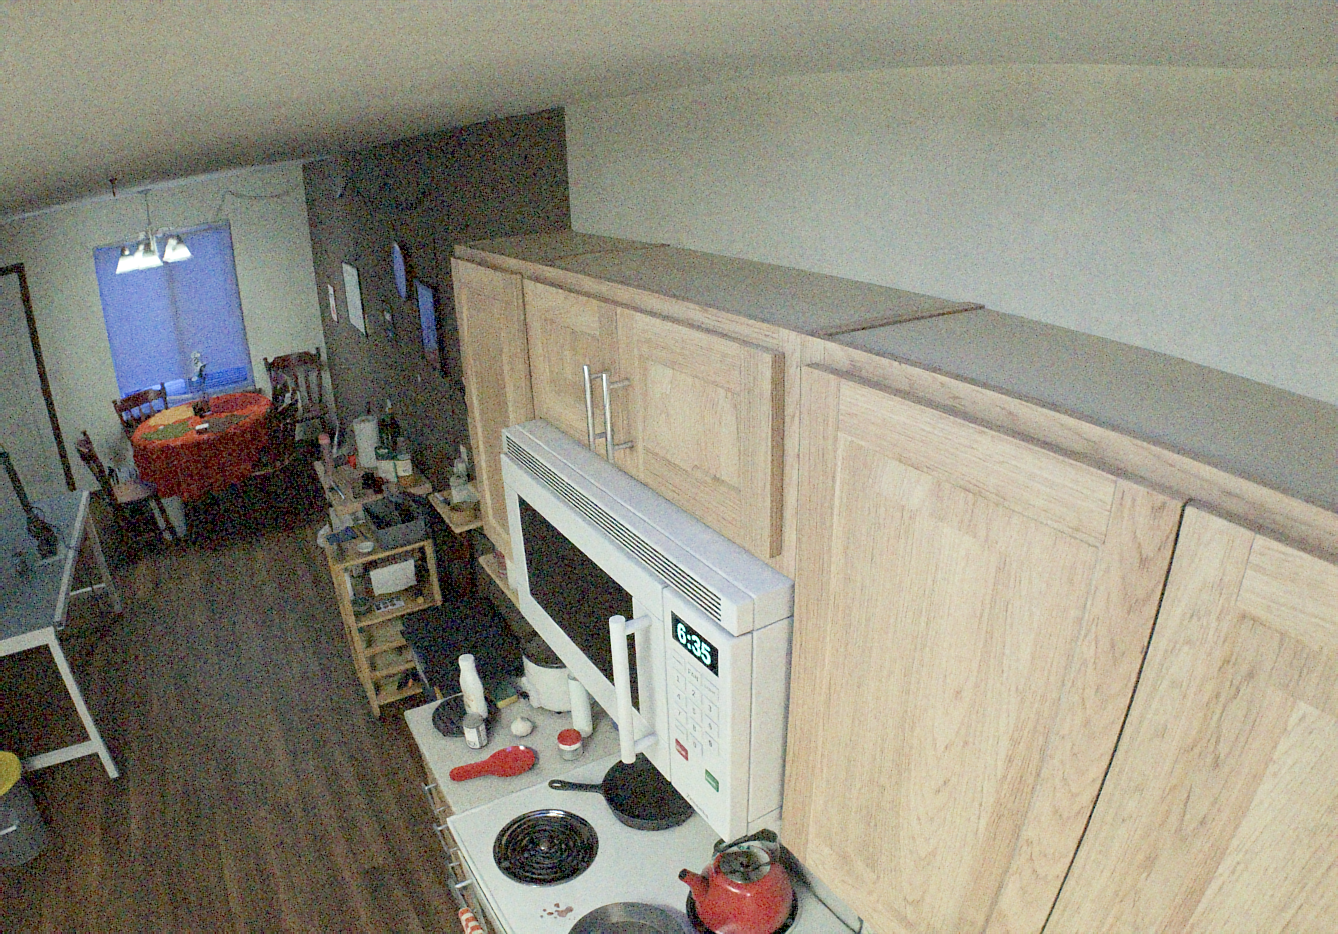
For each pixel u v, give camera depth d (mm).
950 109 946
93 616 4239
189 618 4250
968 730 738
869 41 730
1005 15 515
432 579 3428
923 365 733
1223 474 483
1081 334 857
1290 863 450
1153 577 531
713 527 1112
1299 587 427
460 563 3590
